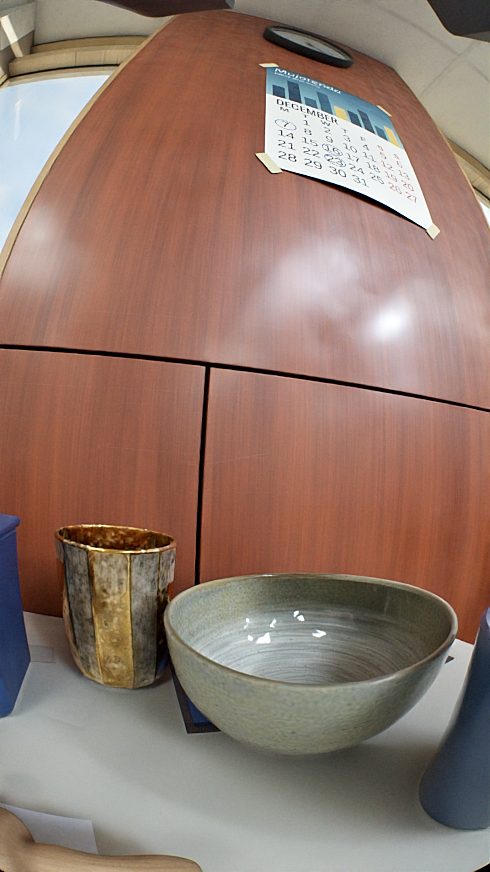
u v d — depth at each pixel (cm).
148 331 32.5
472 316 47.9
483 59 46.0
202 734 12.0
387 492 37.5
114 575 15.4
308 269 38.8
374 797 6.1
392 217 45.7
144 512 30.0
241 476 33.0
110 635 14.9
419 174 52.4
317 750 8.6
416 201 48.9
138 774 8.0
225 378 33.9
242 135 40.2
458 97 77.3
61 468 28.4
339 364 37.9
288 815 5.8
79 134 33.0
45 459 28.1
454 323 45.8
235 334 34.9
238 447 33.4
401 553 37.2
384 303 41.5
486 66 49.2
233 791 7.6
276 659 18.9
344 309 39.3
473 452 43.2
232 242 36.5
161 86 38.3
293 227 39.3
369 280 41.4
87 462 29.2
